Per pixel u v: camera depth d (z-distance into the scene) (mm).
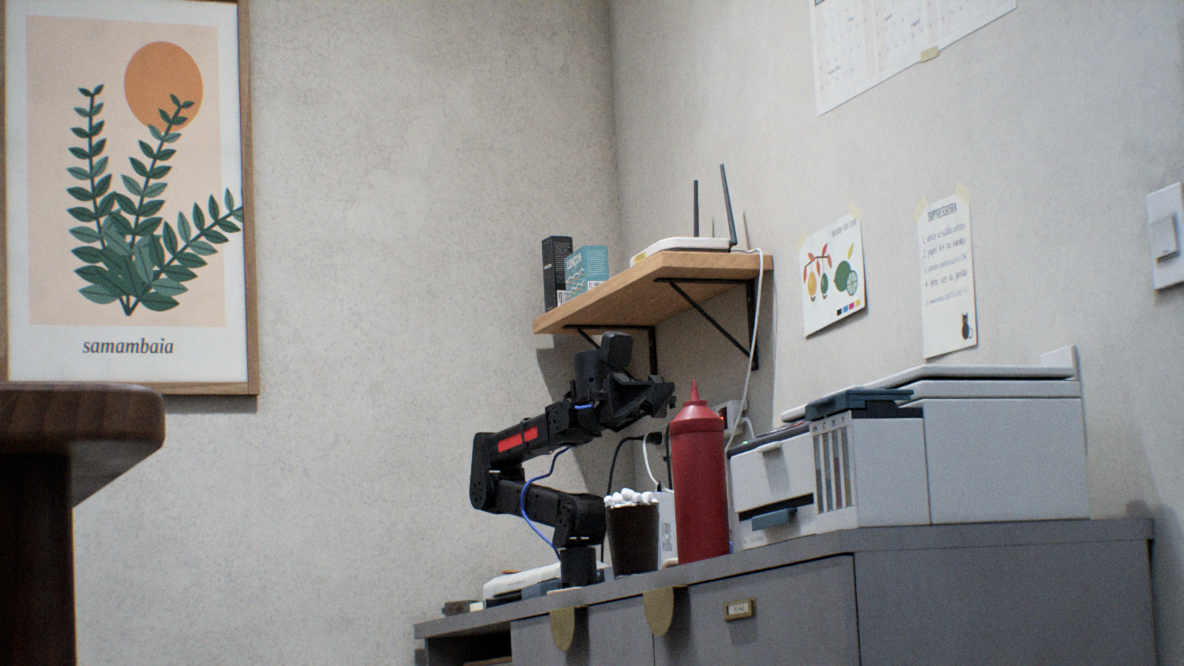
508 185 4305
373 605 4061
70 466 1096
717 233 4002
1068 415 2848
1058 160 3027
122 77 3992
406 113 4236
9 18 3917
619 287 3870
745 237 3900
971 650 2675
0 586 1060
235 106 4077
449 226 4239
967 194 3238
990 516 2772
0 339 3820
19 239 3867
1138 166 2860
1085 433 2966
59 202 3908
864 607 2619
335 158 4160
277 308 4067
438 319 4201
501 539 4189
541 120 4357
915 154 3375
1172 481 2791
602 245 4373
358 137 4186
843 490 2717
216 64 4073
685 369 4122
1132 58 2872
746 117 3898
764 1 3836
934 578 2667
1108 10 2920
